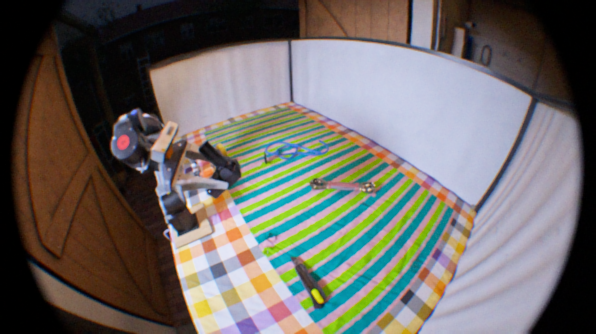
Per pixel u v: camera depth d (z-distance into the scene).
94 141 3.017
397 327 0.274
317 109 1.306
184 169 0.810
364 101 0.923
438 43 0.609
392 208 0.594
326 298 0.372
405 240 0.483
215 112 1.205
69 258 0.249
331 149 0.908
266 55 1.186
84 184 0.524
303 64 1.215
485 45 0.846
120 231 0.786
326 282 0.409
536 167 0.155
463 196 0.575
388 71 0.716
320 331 0.300
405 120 0.752
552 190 0.082
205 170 0.800
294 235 0.535
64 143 0.393
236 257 0.470
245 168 0.798
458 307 0.194
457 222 0.494
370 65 0.782
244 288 0.394
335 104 1.128
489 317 0.090
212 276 0.413
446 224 0.499
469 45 0.890
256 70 1.216
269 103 1.429
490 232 0.275
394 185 0.687
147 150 0.267
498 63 0.825
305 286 0.392
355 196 0.654
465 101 0.459
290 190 0.691
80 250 0.339
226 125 1.191
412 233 0.499
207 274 0.416
